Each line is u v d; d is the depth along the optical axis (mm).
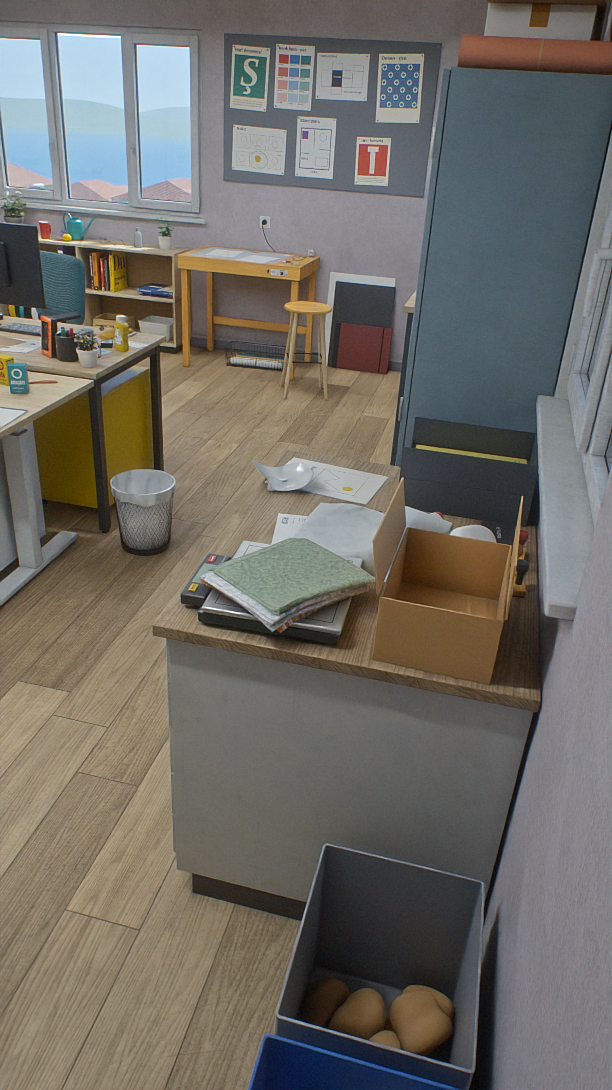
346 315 5962
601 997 707
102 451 3291
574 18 1882
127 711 2447
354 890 1587
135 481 3378
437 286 2112
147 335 3668
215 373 5764
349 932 1652
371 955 1669
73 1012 1621
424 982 1667
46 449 3485
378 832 1642
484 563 1632
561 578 1267
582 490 1595
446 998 1593
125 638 2787
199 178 5862
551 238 1992
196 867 1840
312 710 1533
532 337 2113
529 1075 960
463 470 1968
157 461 3931
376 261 5784
